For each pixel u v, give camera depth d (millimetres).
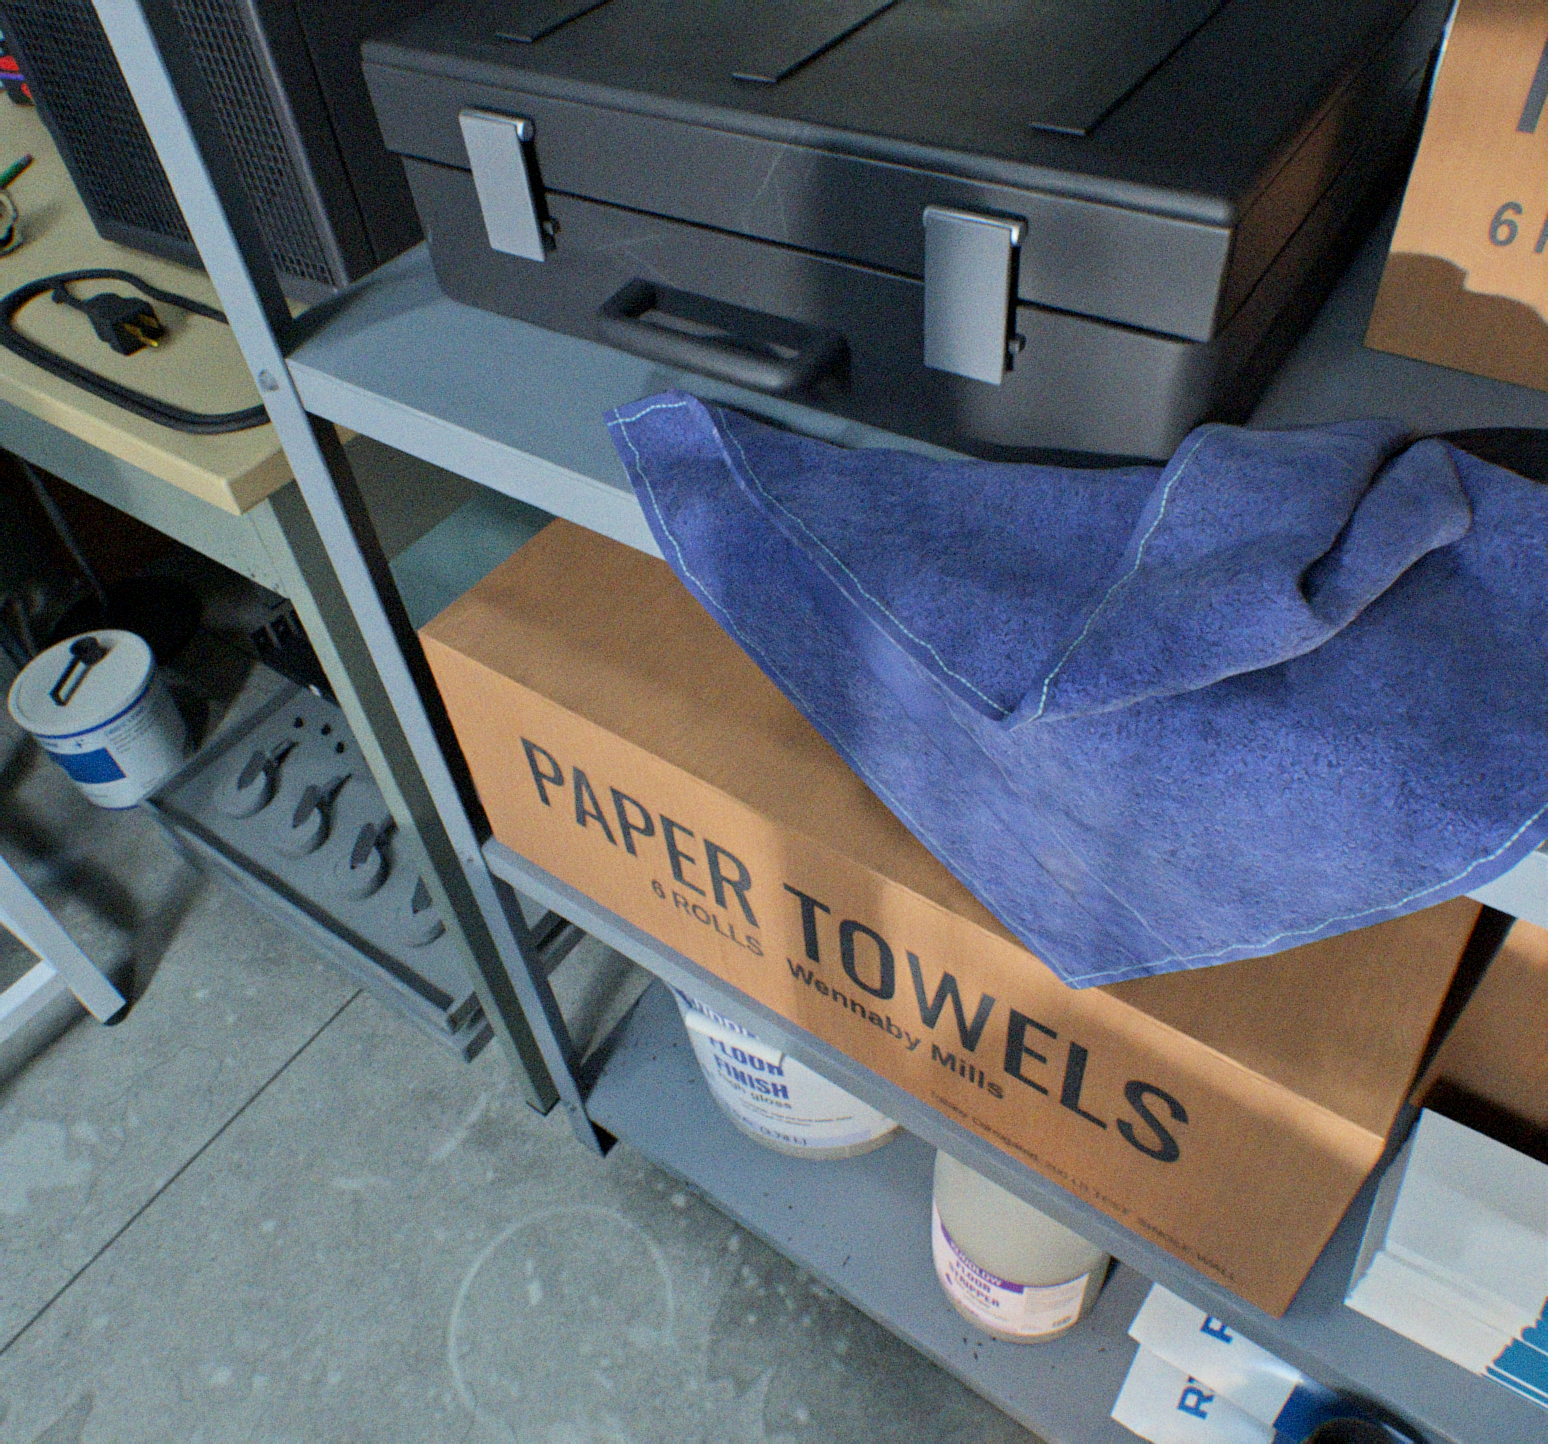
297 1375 1251
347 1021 1526
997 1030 689
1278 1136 589
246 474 760
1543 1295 618
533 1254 1313
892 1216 1189
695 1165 1240
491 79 578
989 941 636
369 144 806
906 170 485
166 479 798
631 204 578
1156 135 463
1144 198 438
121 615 2028
